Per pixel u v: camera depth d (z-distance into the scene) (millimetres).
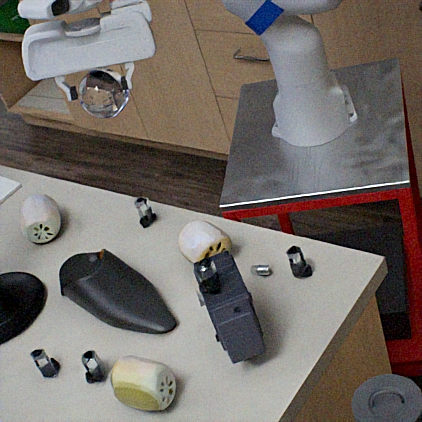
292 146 1770
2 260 1467
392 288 1984
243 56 2555
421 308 1799
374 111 1786
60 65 1264
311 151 1738
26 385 1217
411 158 2071
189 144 3072
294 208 1662
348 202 1635
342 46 2361
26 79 3730
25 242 1489
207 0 2541
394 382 1021
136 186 3169
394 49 2266
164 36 2759
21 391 1211
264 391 1091
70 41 1250
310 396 1108
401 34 2220
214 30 2609
